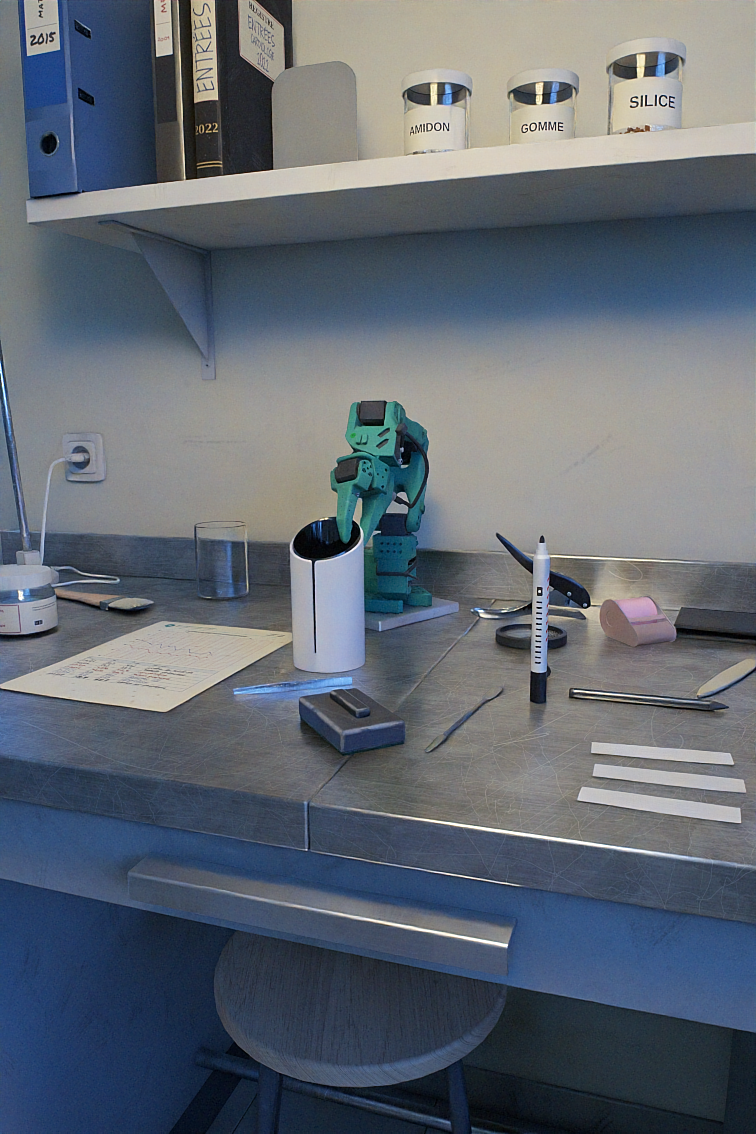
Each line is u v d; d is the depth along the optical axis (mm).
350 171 952
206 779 656
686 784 636
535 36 1119
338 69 1090
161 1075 1252
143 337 1390
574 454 1203
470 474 1256
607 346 1162
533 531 1241
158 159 1032
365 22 1186
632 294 1140
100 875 721
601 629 1082
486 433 1237
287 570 1355
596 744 714
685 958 567
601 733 740
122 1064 1156
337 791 634
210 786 645
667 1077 1328
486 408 1231
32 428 1494
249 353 1335
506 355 1208
